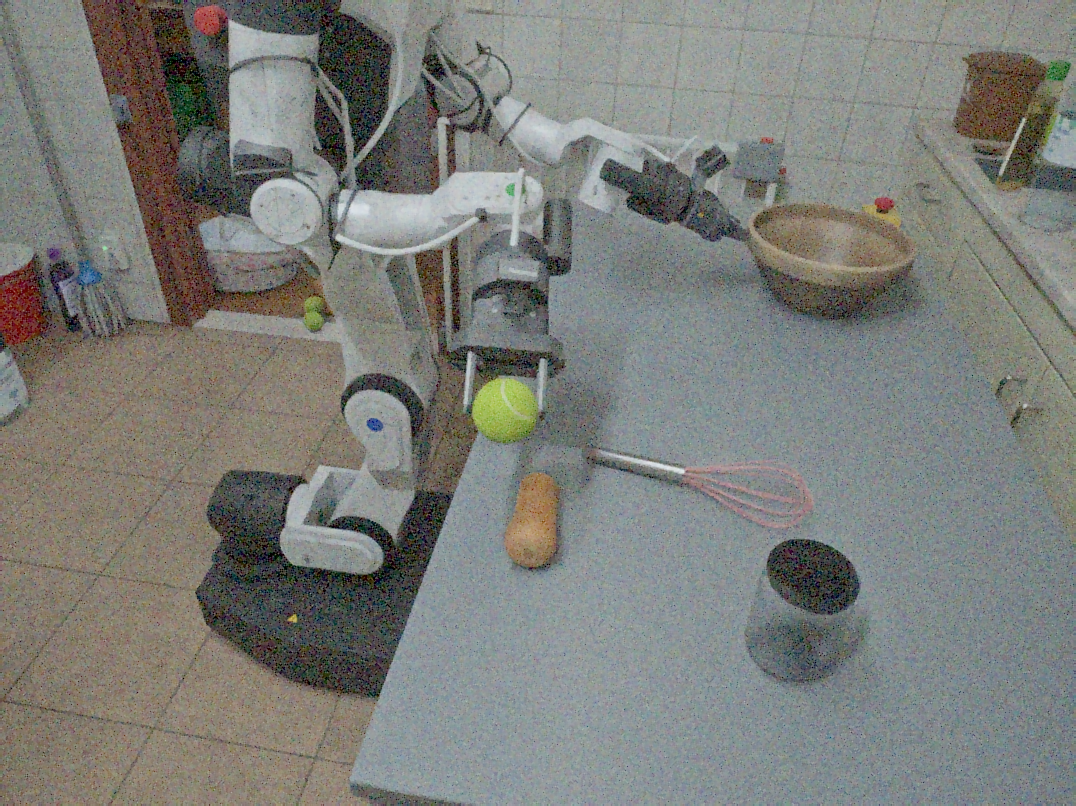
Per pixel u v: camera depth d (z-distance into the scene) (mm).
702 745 708
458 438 2227
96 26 2110
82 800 1375
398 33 829
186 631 1672
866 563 893
